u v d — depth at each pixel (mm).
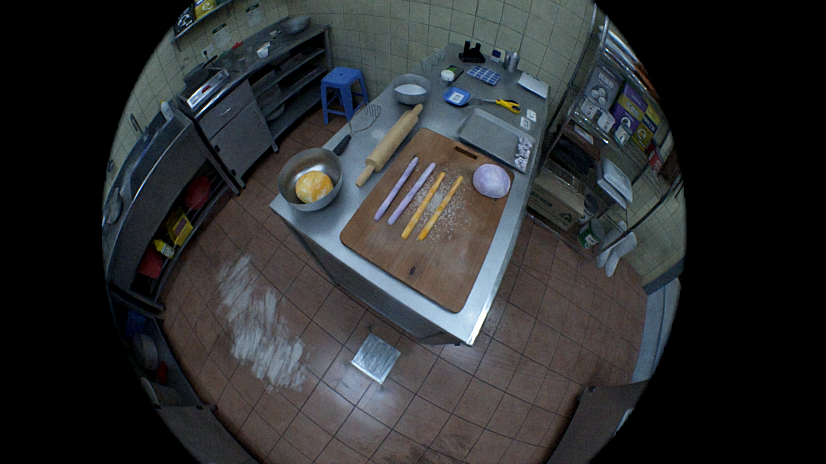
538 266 1465
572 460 537
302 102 1979
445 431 1036
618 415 462
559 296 1364
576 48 750
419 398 1134
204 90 1018
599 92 712
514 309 1345
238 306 1336
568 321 1281
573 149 1048
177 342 1156
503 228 638
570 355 1173
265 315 1323
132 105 643
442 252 584
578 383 1072
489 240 598
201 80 1019
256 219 1623
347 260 598
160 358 925
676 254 810
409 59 1510
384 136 727
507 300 1372
